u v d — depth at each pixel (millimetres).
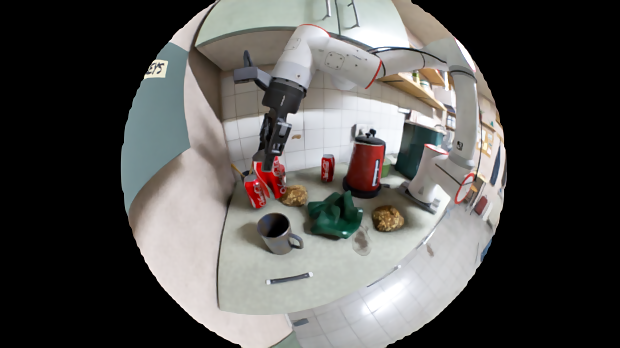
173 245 89
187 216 169
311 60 165
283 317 378
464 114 127
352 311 466
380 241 284
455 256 472
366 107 668
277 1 93
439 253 660
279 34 191
